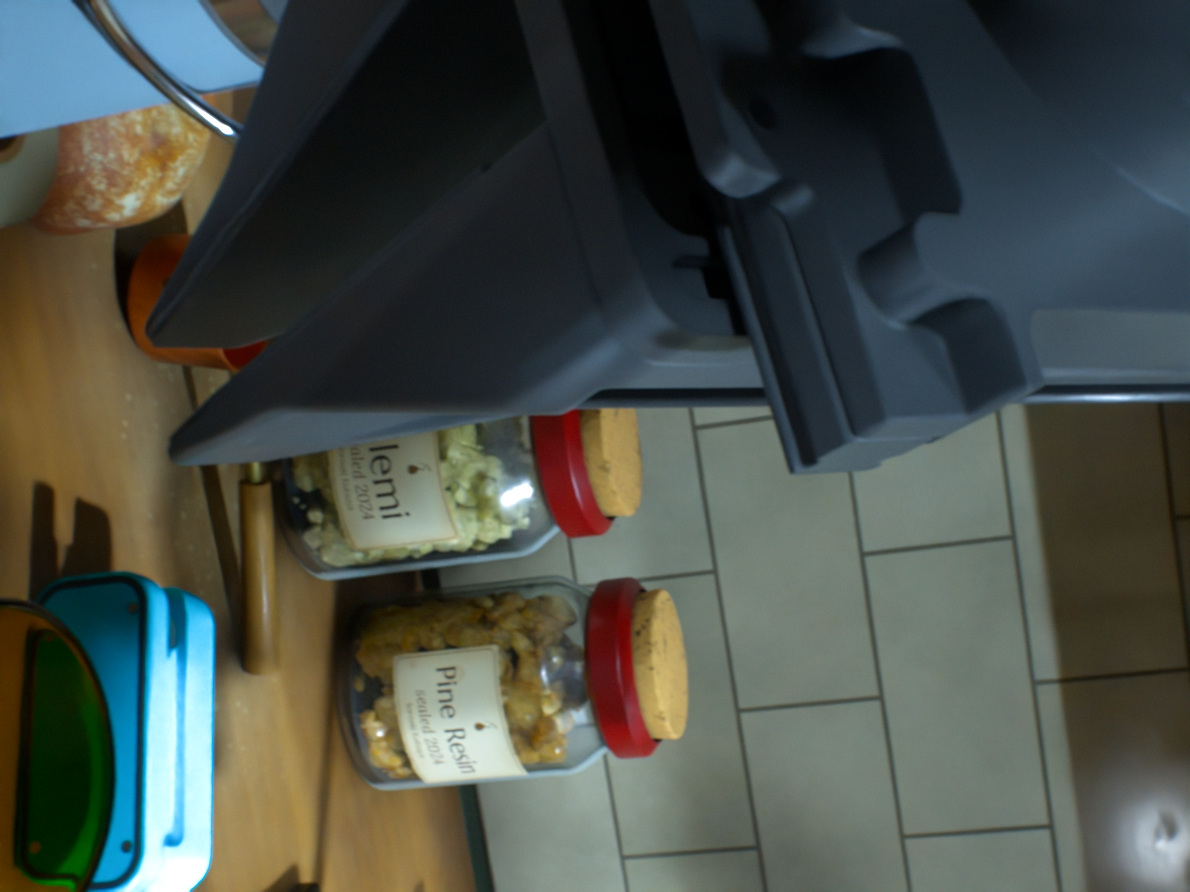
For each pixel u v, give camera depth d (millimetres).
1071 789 774
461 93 149
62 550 516
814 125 109
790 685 797
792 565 787
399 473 653
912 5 112
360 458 657
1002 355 105
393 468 653
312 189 158
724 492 789
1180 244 122
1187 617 749
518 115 156
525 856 844
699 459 789
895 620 780
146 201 519
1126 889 776
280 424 167
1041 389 171
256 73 241
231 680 617
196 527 605
